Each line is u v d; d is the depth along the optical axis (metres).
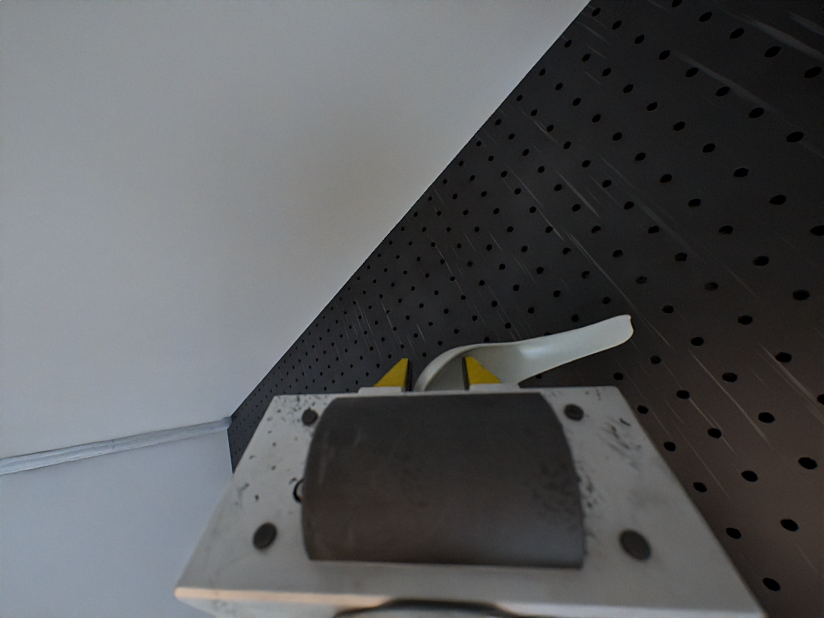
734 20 0.190
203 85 0.198
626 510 0.080
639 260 0.214
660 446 0.200
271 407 0.121
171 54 0.180
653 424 0.203
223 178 0.252
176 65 0.185
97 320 0.326
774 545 0.165
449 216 0.329
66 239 0.244
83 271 0.273
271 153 0.250
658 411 0.202
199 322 0.394
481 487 0.072
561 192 0.253
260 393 0.621
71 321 0.314
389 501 0.074
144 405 0.520
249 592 0.074
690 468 0.190
